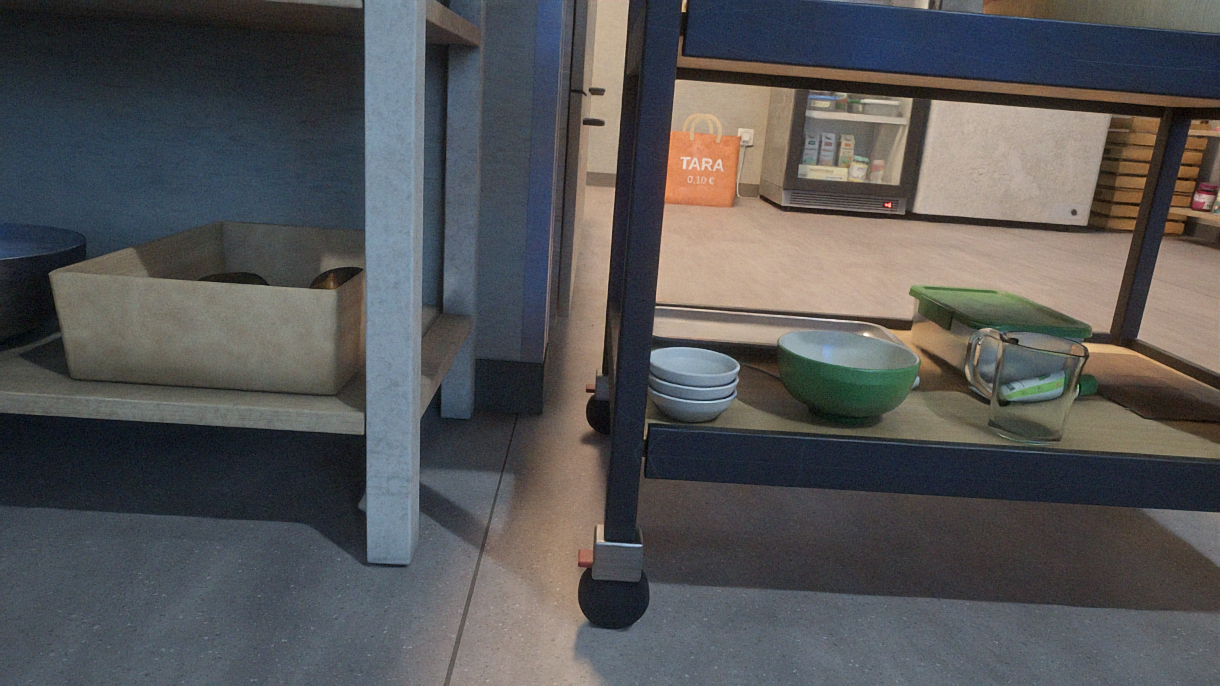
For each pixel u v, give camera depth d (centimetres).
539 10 103.3
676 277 221.7
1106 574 85.7
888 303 209.8
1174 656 72.7
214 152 107.1
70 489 86.5
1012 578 83.5
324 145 107.1
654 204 60.5
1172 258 340.1
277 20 83.1
